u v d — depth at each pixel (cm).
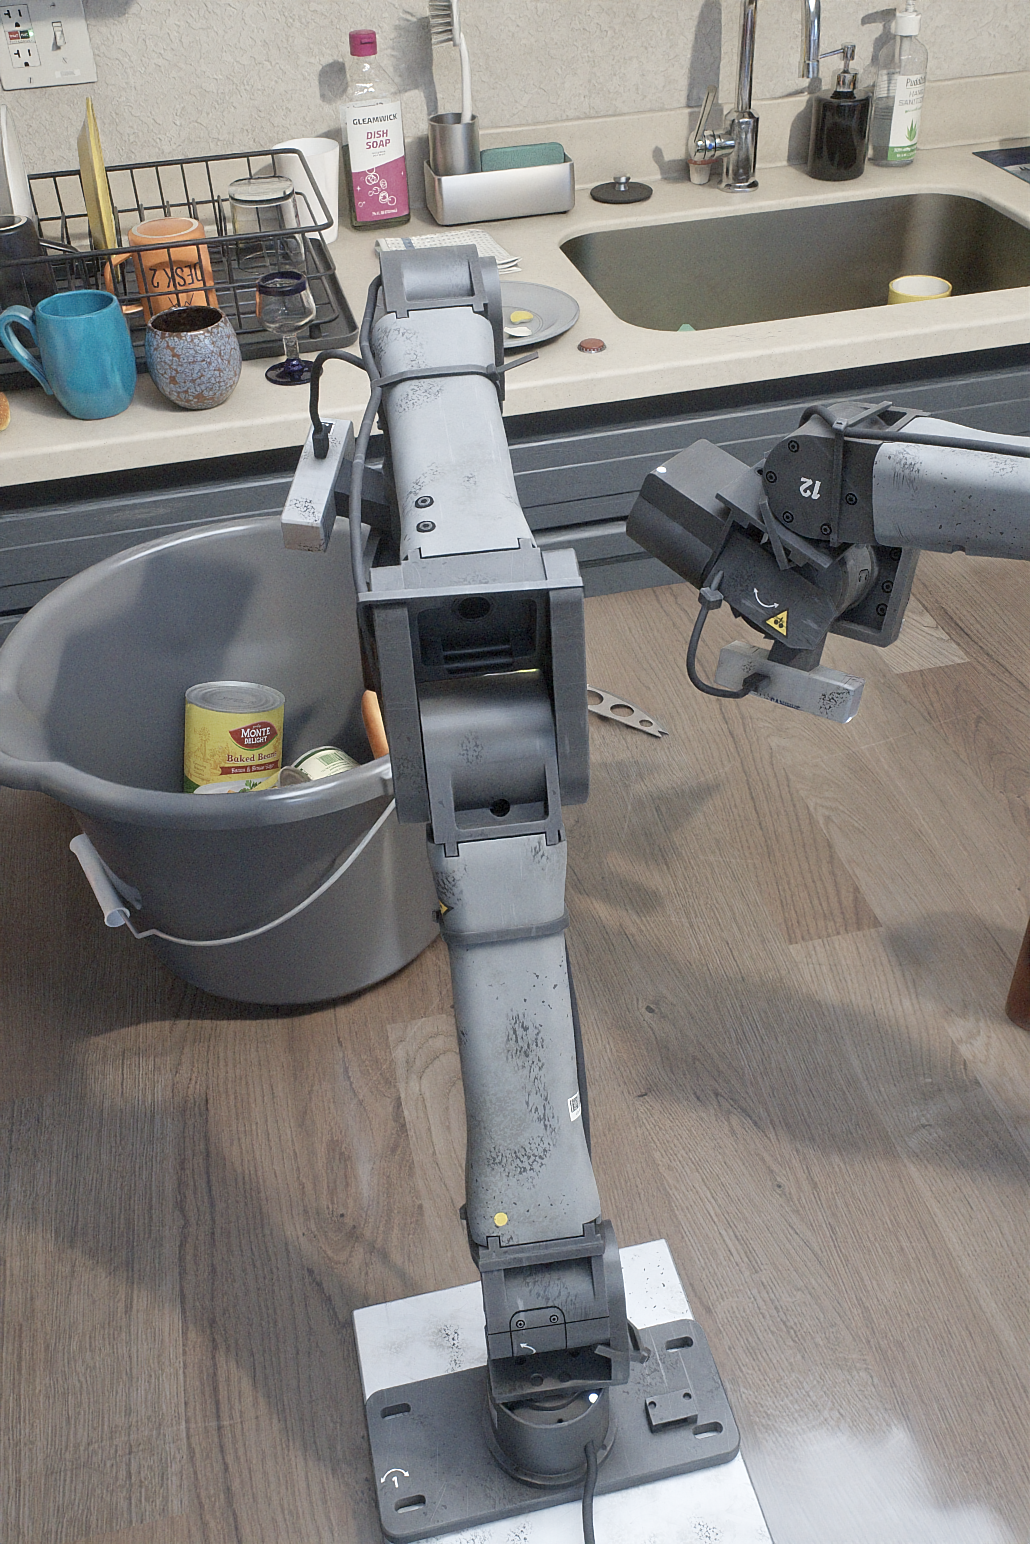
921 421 71.2
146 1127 90.2
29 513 140.2
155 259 145.2
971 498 67.2
